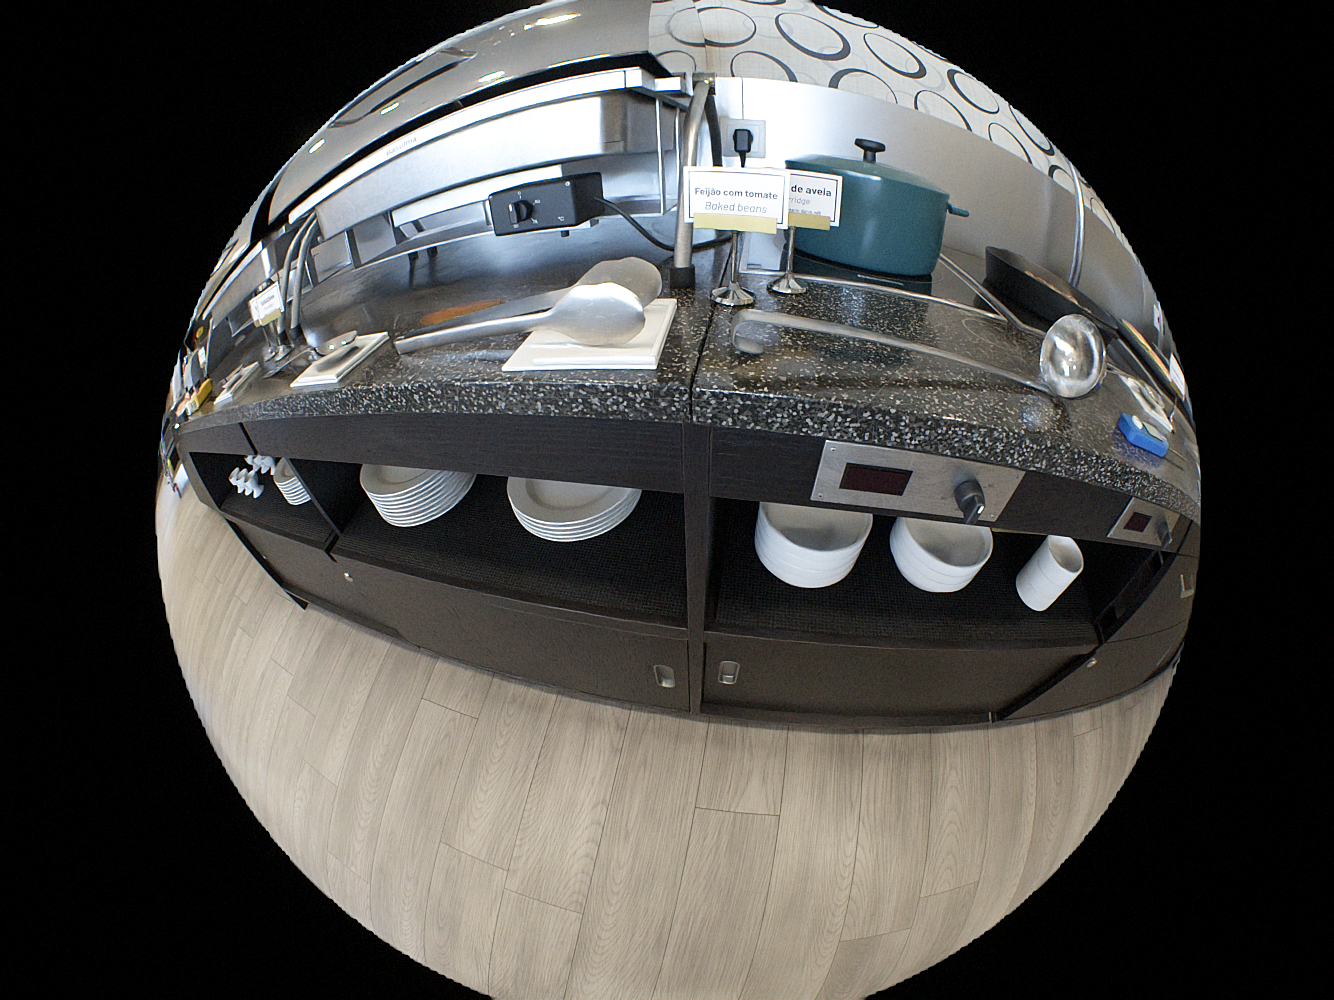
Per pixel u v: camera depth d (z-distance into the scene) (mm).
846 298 360
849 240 398
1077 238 432
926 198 336
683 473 333
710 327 308
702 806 801
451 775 824
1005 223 552
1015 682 605
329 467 605
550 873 681
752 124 554
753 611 541
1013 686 620
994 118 355
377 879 559
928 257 399
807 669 628
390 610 760
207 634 947
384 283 562
